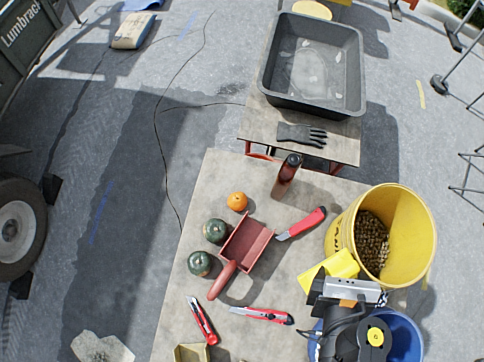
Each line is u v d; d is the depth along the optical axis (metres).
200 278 0.727
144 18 2.072
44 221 1.446
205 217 0.786
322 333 0.352
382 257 0.729
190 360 0.642
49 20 1.260
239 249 0.753
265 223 0.785
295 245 0.765
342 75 1.412
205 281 0.725
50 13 1.221
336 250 0.653
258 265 0.744
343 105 1.338
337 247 0.644
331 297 0.396
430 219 0.562
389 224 0.738
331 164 1.555
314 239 0.771
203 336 0.672
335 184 0.830
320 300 0.395
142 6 2.272
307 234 0.776
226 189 0.817
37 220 1.386
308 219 0.769
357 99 1.215
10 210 1.190
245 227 0.774
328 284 0.371
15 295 1.246
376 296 0.355
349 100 1.300
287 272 0.738
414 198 0.589
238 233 0.768
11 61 1.072
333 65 1.436
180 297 0.707
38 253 1.414
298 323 0.689
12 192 1.133
